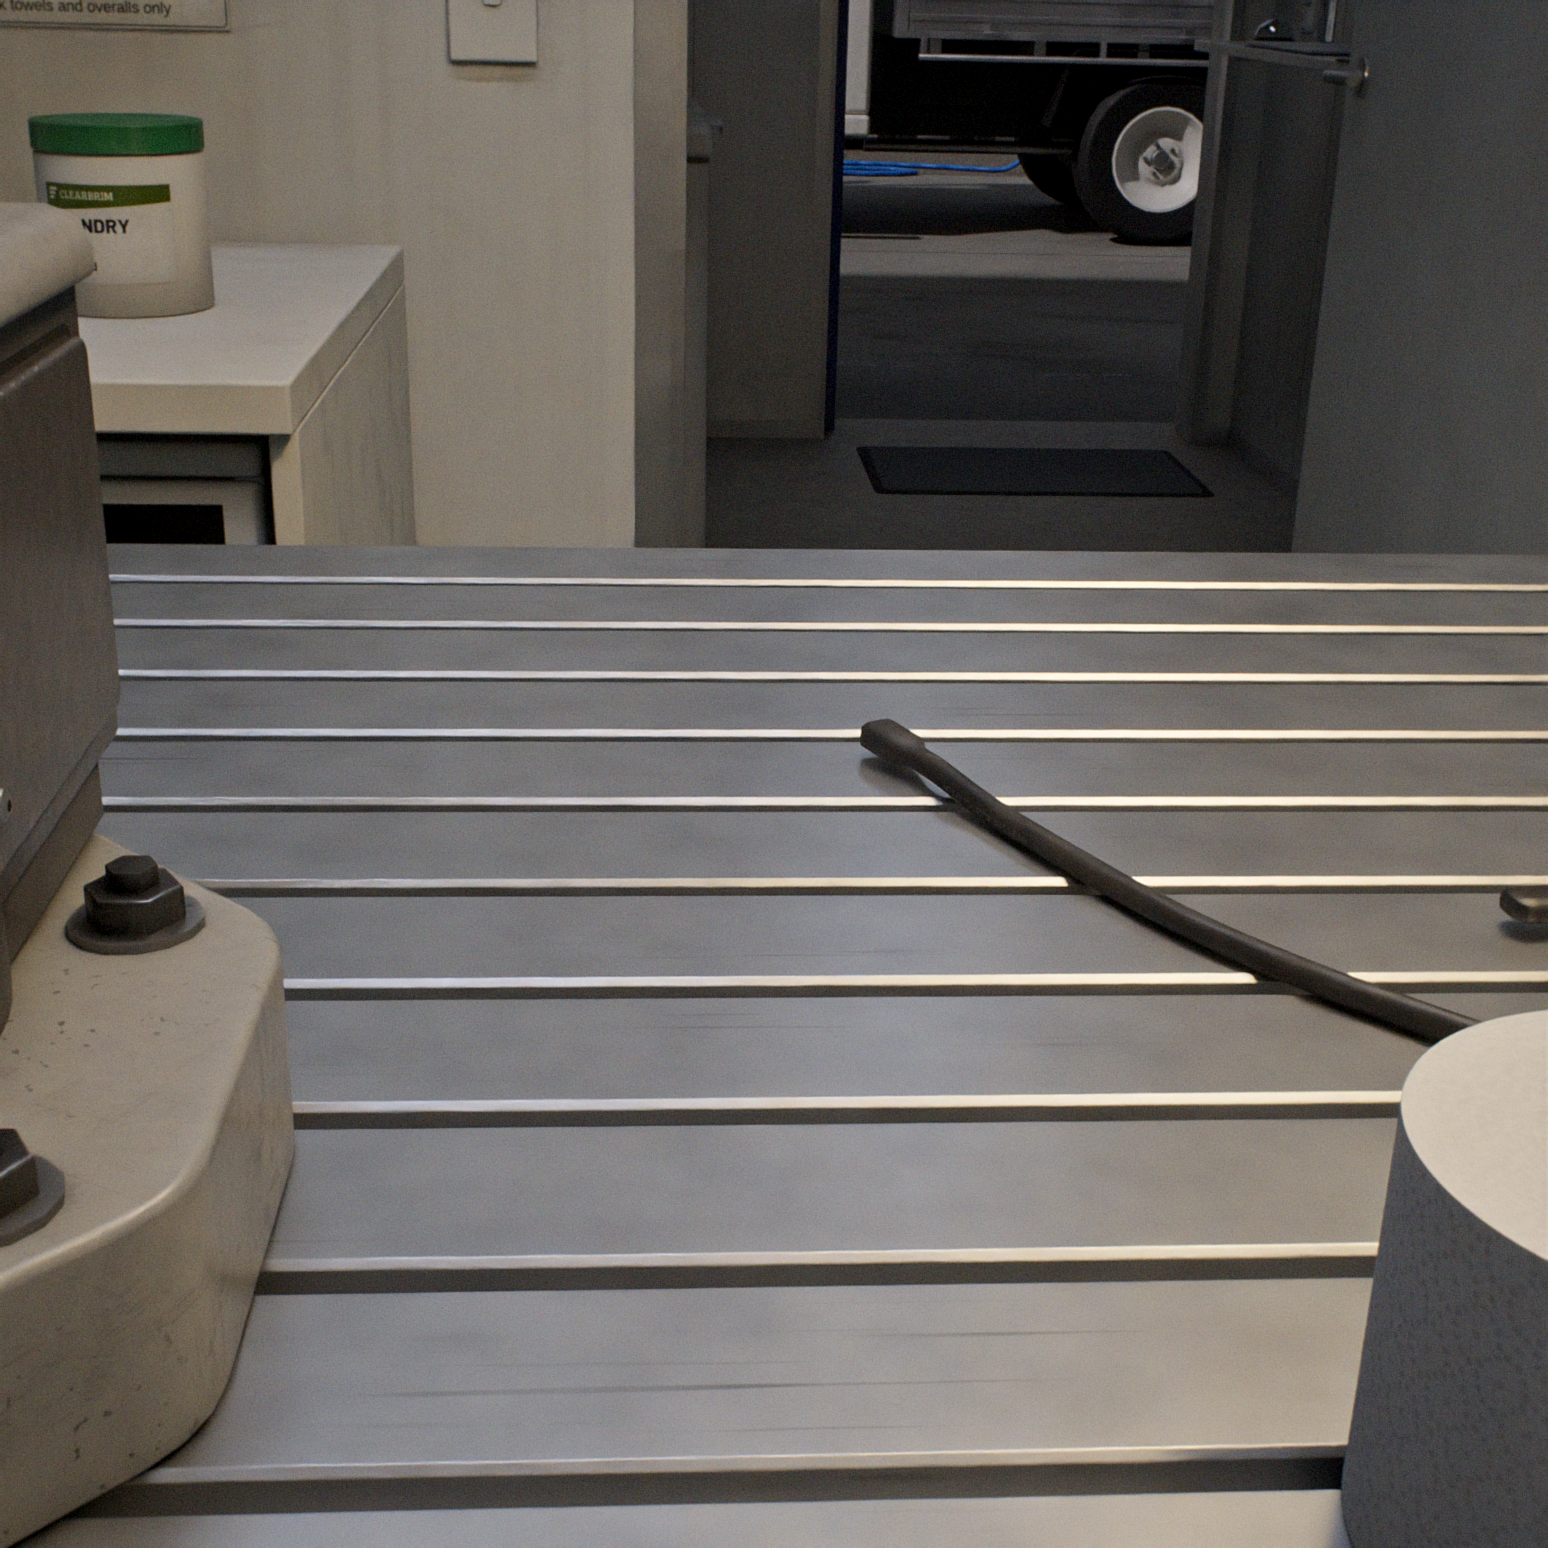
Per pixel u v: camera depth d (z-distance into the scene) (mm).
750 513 4611
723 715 664
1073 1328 369
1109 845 573
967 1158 421
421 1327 364
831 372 5349
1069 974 499
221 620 745
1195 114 9055
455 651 718
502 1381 351
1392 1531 305
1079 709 678
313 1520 319
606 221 1835
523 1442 337
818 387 5305
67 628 388
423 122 1795
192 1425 334
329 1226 393
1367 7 2807
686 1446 337
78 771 410
